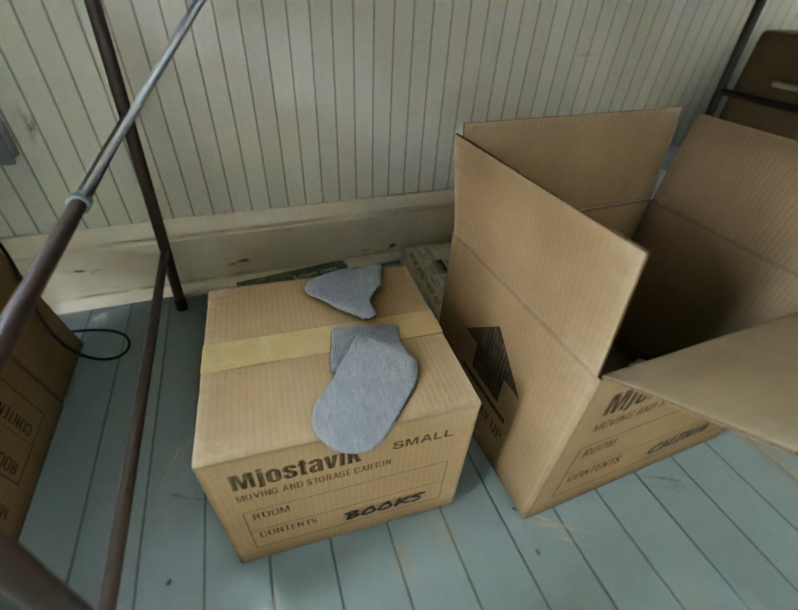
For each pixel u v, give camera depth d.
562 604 0.524
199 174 0.866
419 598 0.523
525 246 0.457
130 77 0.730
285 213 0.969
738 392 0.339
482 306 0.594
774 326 0.465
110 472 0.637
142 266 0.926
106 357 0.822
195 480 0.632
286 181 0.936
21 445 0.612
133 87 0.740
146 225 0.885
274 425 0.429
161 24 0.700
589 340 0.402
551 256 0.418
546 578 0.546
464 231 0.594
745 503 0.636
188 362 0.820
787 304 0.591
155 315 0.681
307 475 0.454
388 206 1.041
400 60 0.859
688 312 0.731
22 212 0.802
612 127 0.642
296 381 0.475
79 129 0.752
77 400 0.739
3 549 0.238
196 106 0.790
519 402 0.549
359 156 0.957
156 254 0.920
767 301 0.613
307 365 0.495
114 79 0.646
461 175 0.549
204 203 0.906
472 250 0.588
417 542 0.575
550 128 0.601
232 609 0.507
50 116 0.727
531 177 0.633
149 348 0.622
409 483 0.537
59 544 0.556
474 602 0.522
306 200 0.980
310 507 0.502
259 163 0.893
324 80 0.835
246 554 0.532
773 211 0.590
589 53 0.989
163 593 0.517
